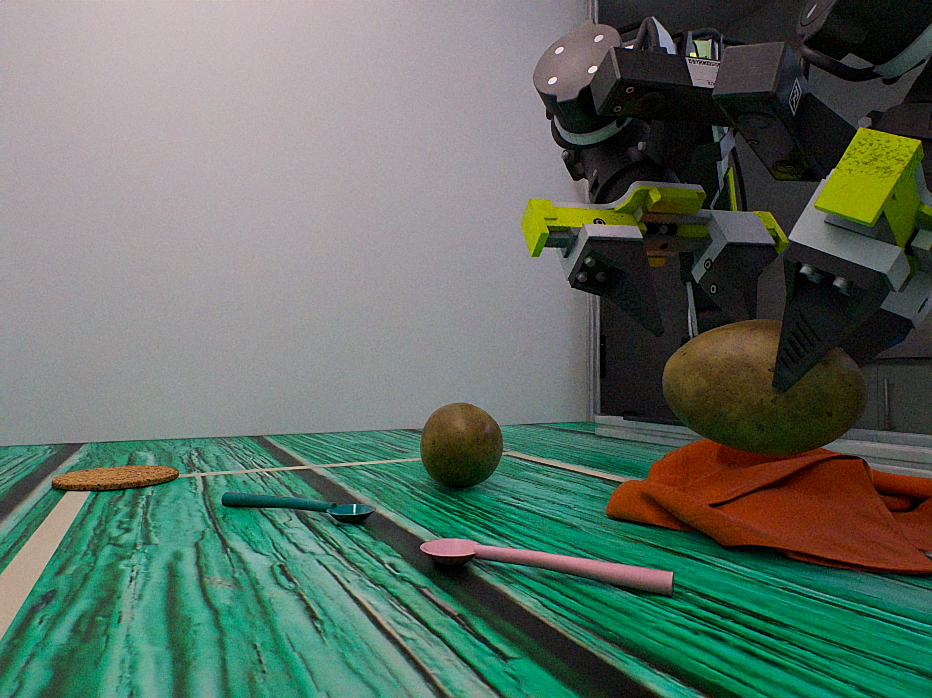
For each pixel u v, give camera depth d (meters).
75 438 0.838
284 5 0.978
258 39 0.959
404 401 1.048
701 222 0.415
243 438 0.905
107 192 0.863
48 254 0.830
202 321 0.912
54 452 0.747
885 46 0.275
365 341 1.021
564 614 0.252
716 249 0.409
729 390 0.304
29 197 0.823
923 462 0.542
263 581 0.291
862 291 0.245
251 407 0.939
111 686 0.194
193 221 0.911
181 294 0.901
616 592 0.277
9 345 0.809
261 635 0.232
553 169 1.196
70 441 0.835
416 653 0.217
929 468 0.542
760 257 0.400
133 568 0.310
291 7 0.983
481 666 0.207
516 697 0.188
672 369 0.334
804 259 0.258
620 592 0.277
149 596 0.271
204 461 0.675
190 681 0.197
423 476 0.581
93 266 0.853
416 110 1.073
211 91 0.927
